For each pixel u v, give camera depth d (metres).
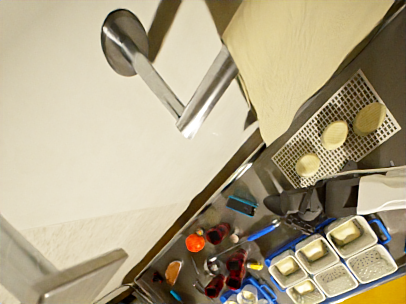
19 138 0.161
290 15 0.125
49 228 0.280
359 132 0.479
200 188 0.658
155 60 0.188
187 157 0.403
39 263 0.096
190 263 0.874
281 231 0.677
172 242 0.817
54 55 0.135
